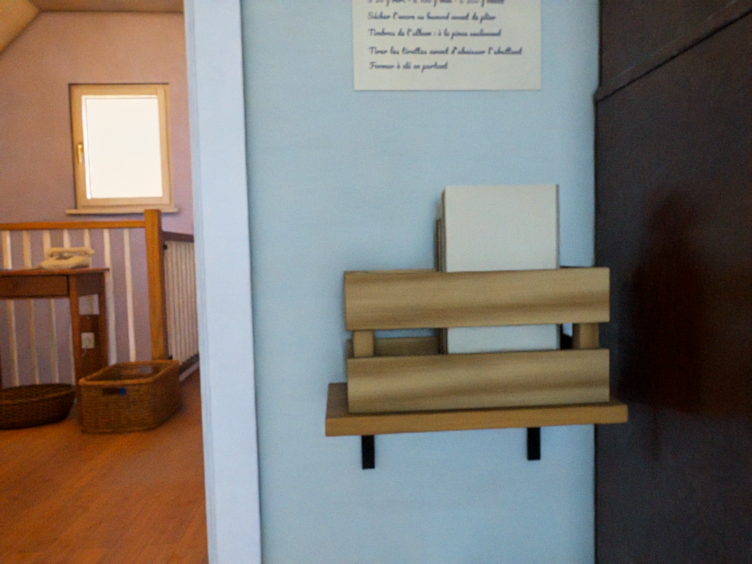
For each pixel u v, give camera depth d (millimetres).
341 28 672
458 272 556
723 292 471
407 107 683
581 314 568
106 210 3697
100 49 3676
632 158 611
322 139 678
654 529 588
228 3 650
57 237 3727
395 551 716
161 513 1610
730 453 468
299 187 679
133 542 1449
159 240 2813
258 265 681
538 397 569
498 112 692
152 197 3769
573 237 709
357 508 709
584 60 696
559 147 700
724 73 462
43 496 1746
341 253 688
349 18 672
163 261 2867
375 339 677
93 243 3746
